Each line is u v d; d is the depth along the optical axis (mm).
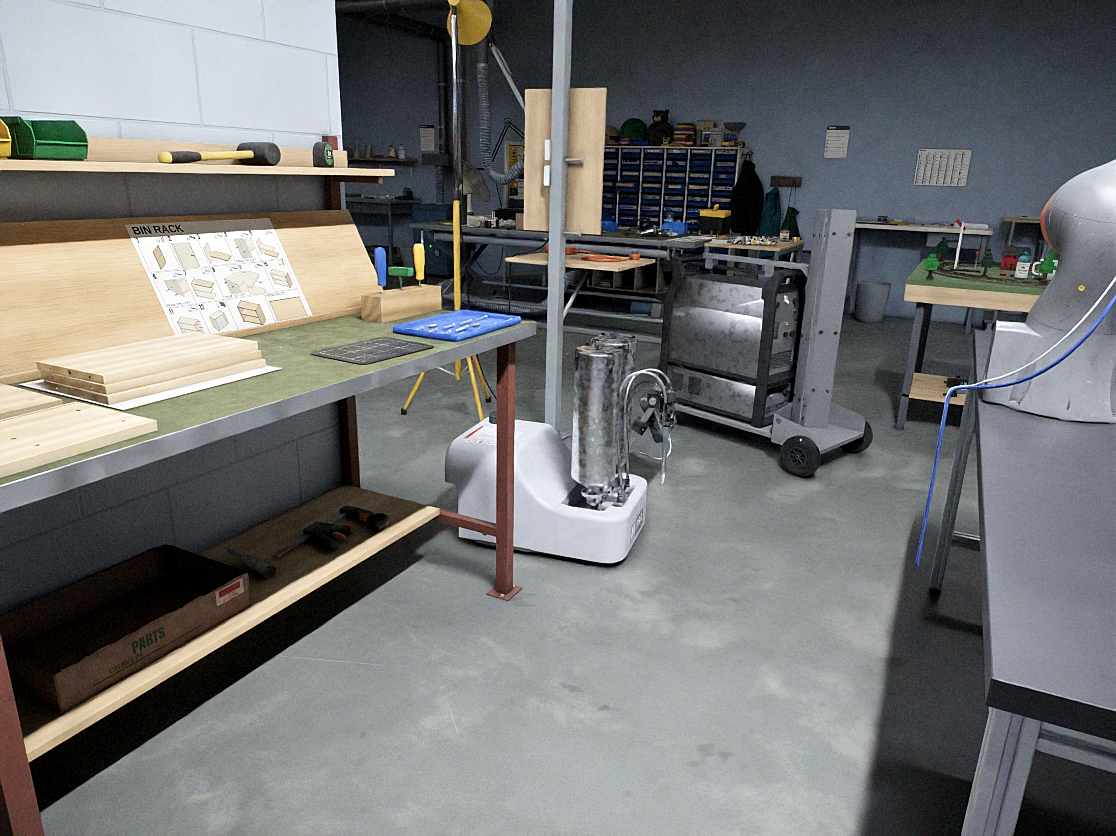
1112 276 1362
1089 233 1356
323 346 1835
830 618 2366
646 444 3842
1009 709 682
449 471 2694
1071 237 1385
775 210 7870
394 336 1966
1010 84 6766
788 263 3576
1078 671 693
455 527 2890
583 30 8362
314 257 2215
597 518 2568
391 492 3184
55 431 1165
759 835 1577
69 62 1657
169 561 2001
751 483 3392
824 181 7650
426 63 9335
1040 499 1071
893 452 3836
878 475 3530
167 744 1774
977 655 2203
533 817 1604
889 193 7415
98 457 1119
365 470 3405
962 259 7276
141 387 1393
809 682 2062
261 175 2143
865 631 2303
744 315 3649
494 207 9413
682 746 1817
